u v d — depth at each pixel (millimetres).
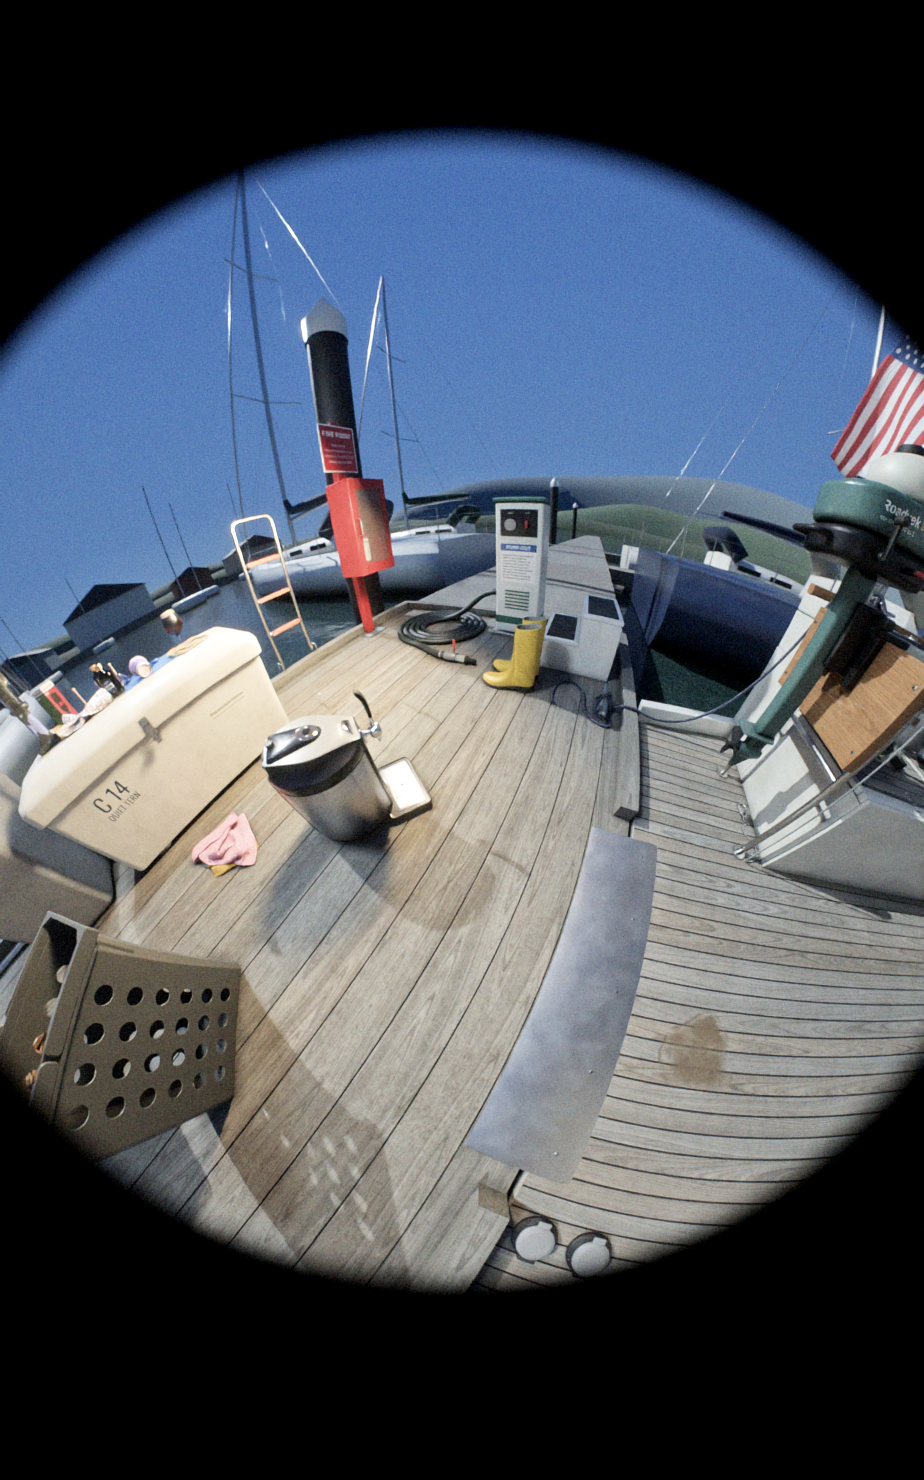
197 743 740
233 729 889
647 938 447
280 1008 338
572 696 1297
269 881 629
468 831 791
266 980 388
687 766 871
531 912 573
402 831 799
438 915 586
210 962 323
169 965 219
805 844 340
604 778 896
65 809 274
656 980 354
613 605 1359
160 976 187
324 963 458
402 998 406
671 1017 269
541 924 543
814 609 422
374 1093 211
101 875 403
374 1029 337
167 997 212
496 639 1859
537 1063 262
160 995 200
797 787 438
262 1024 291
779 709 408
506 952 494
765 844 499
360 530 1402
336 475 1260
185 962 259
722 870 521
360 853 735
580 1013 340
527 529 1347
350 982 427
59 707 336
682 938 415
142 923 386
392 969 465
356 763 623
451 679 1477
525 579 1573
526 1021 348
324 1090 197
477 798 887
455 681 1459
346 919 566
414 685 1454
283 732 596
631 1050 239
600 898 567
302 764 539
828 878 311
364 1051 290
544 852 711
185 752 695
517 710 1238
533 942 507
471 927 556
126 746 469
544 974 442
